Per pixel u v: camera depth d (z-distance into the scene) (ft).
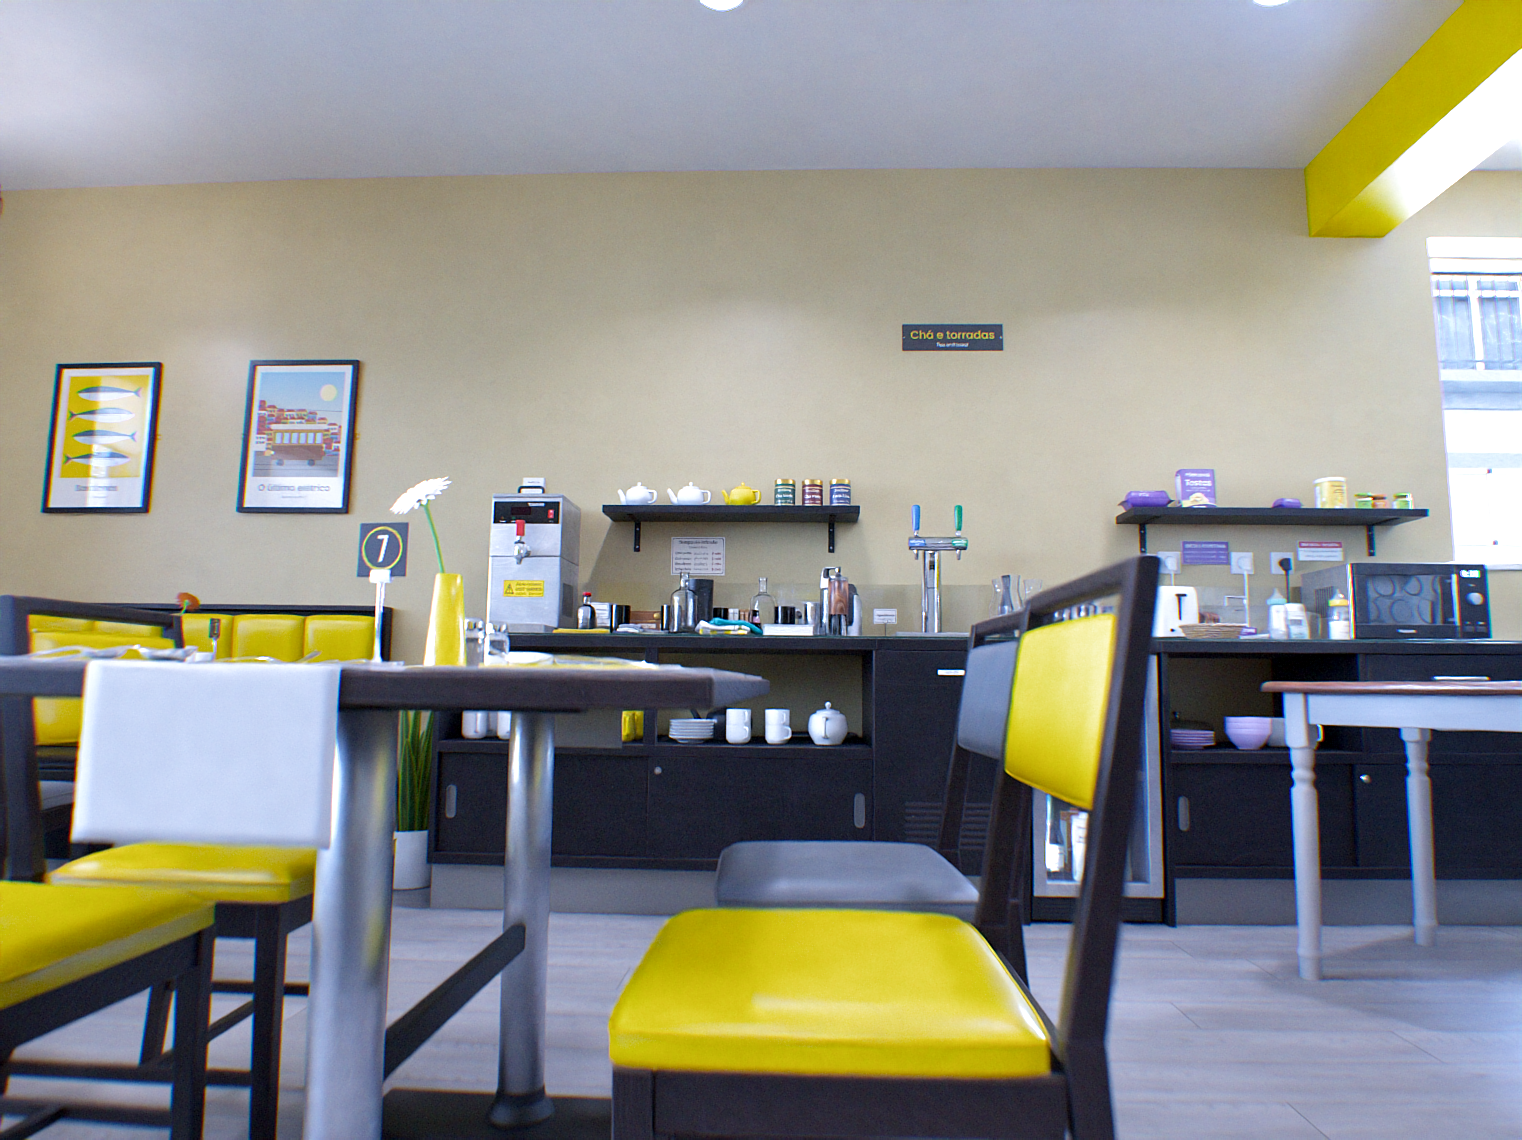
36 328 13.273
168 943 3.896
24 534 12.909
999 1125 2.624
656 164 12.959
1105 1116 2.595
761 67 10.856
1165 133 12.007
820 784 10.107
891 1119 2.639
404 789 11.312
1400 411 12.250
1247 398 12.362
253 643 12.021
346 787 3.206
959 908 4.430
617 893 10.213
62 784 7.895
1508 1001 7.331
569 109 11.702
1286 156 12.449
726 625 10.344
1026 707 3.694
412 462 12.771
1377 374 12.322
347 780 3.209
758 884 4.506
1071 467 12.359
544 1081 5.833
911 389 12.580
